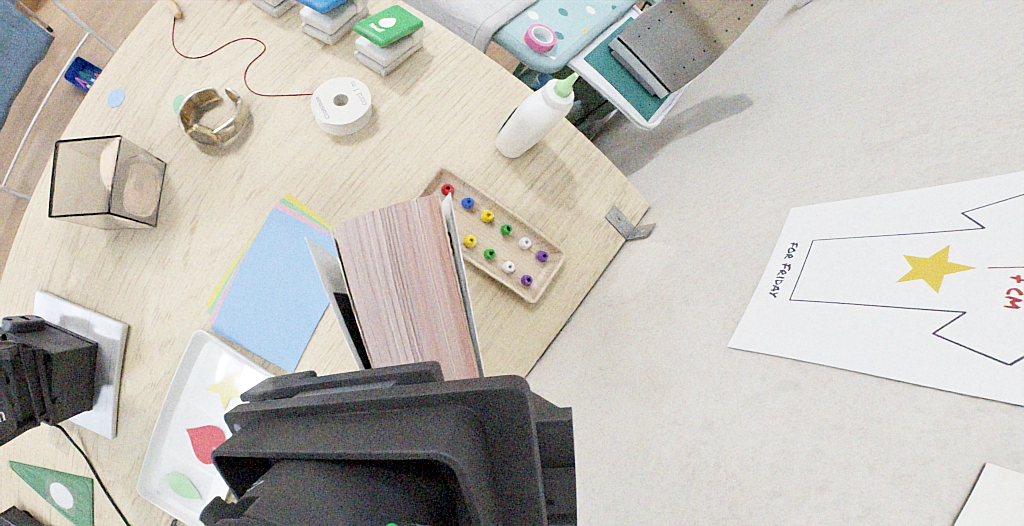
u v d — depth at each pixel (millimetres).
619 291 333
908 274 91
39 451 264
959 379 63
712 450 161
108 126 195
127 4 524
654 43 272
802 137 184
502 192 327
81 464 288
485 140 305
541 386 360
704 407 180
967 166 69
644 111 372
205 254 275
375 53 227
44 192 191
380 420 80
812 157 169
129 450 305
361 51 230
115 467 304
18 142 563
